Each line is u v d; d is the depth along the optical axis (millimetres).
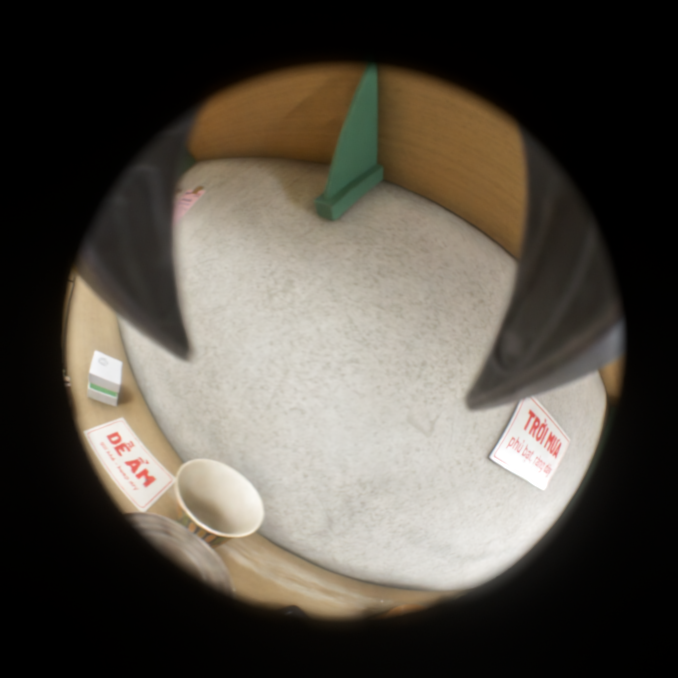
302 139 217
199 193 303
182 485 101
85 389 90
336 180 187
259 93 104
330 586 109
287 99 123
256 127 200
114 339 220
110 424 109
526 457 153
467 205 193
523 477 146
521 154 69
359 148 165
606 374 122
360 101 95
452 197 199
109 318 232
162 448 175
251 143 255
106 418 108
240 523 119
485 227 203
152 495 96
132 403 180
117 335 237
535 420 162
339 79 76
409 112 104
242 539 136
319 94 109
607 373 118
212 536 78
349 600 85
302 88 98
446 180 179
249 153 294
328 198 203
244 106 135
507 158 88
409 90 70
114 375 142
